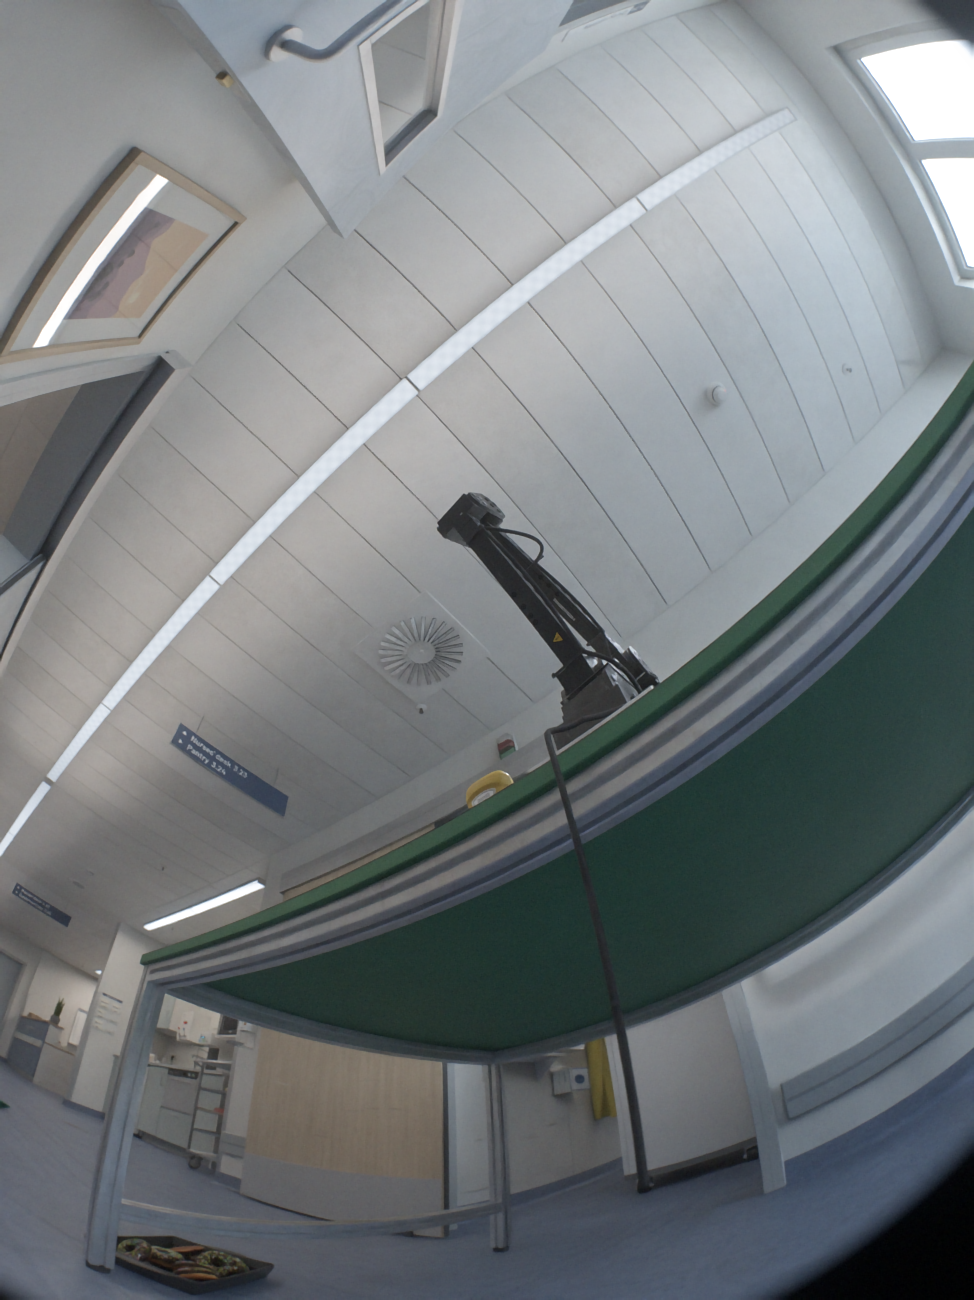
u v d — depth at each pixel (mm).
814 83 814
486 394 1918
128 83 346
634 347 1779
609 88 1177
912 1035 375
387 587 2360
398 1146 1112
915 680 399
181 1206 691
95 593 2408
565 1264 307
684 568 2269
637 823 491
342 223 1079
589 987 814
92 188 511
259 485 2126
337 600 2399
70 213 524
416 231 1597
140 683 2698
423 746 2862
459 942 643
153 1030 677
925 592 338
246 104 393
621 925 638
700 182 1357
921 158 641
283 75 354
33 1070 3255
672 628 2277
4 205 384
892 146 734
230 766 2690
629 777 393
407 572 2319
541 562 2279
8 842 3854
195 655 2583
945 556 315
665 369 1812
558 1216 747
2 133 267
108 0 175
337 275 1691
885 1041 437
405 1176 970
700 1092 1062
